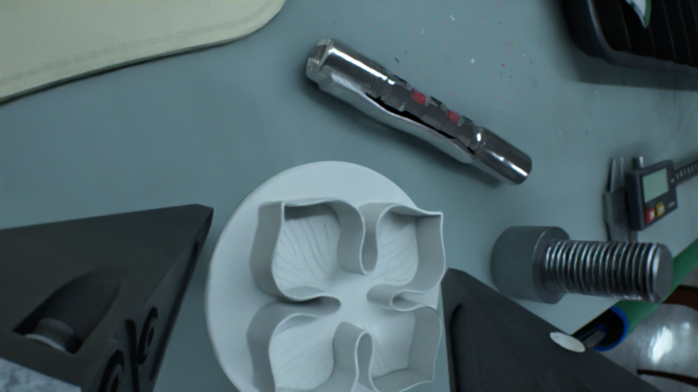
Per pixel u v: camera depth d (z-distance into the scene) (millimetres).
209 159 120
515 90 185
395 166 151
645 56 239
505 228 178
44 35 94
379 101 136
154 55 110
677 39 280
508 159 160
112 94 107
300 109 134
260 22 124
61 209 100
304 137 134
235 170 123
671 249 274
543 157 193
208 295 86
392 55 152
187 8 113
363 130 145
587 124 215
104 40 102
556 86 201
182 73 116
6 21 89
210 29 117
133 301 52
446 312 100
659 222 262
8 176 93
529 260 157
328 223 96
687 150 300
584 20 195
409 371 104
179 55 116
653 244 125
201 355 116
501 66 181
